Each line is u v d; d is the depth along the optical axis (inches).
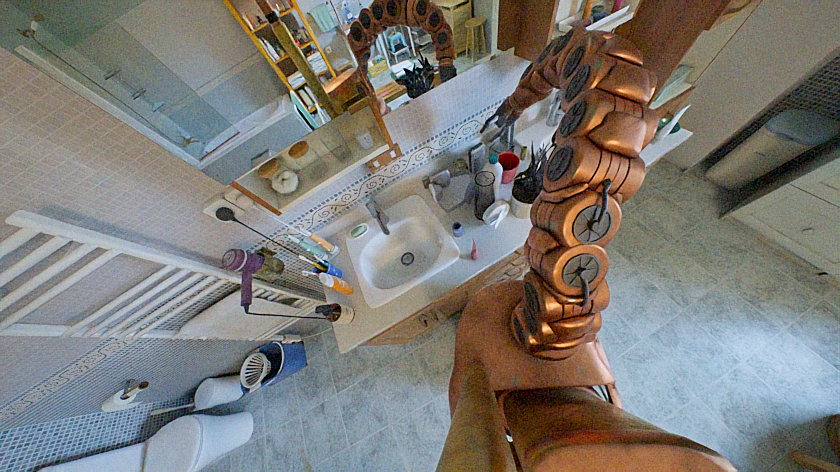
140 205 20.52
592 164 9.58
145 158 18.08
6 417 32.51
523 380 18.72
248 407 59.94
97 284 24.05
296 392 58.70
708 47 31.14
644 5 27.13
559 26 26.29
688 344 42.11
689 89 35.17
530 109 36.69
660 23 26.76
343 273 33.52
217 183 22.79
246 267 28.00
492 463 3.69
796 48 33.62
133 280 26.04
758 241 46.76
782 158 42.70
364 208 36.56
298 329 62.15
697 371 39.79
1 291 19.30
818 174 34.22
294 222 32.31
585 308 12.08
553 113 33.97
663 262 50.46
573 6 25.88
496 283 23.97
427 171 36.94
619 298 49.63
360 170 31.09
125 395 39.85
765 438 33.24
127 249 20.14
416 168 36.09
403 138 30.36
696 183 57.01
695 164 55.76
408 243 37.82
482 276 35.16
